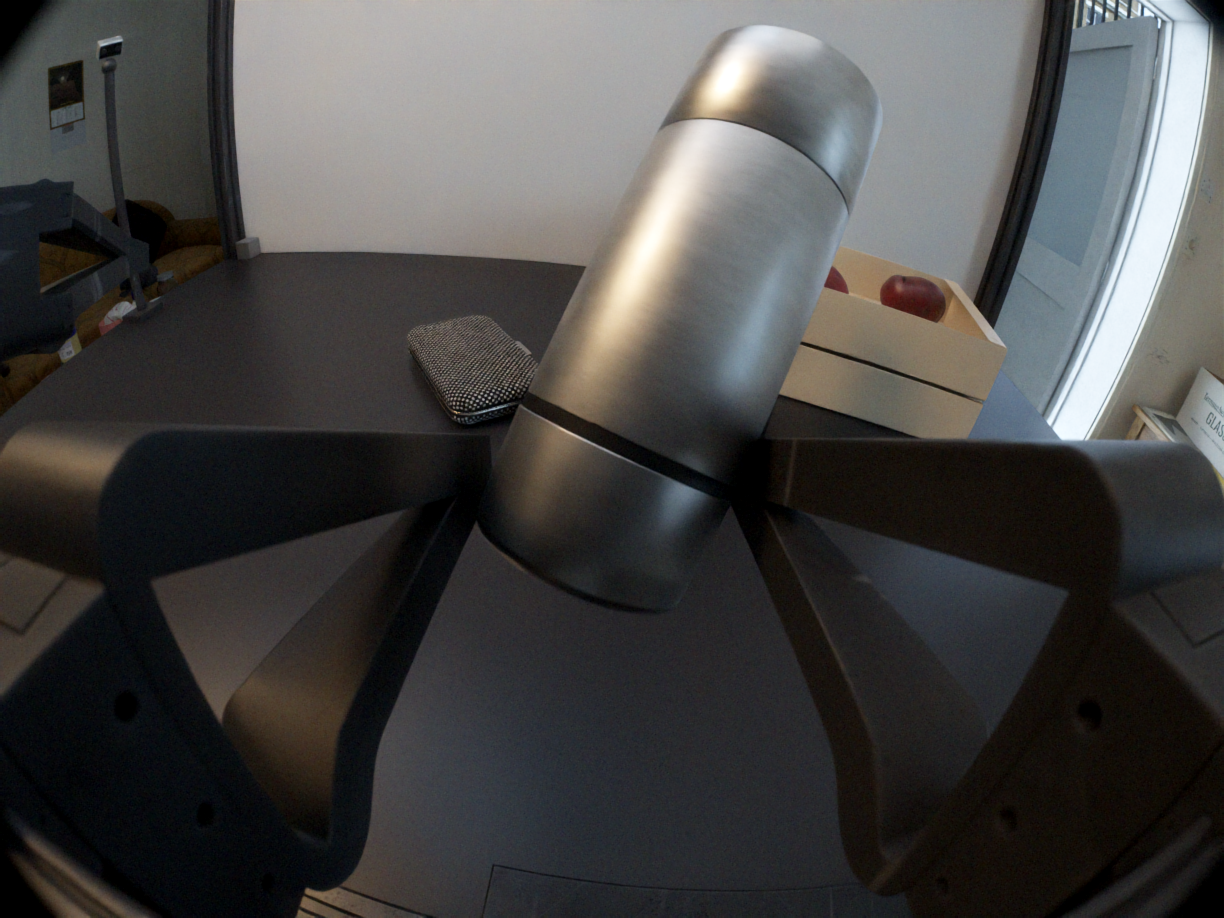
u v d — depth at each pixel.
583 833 0.215
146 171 2.420
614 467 0.070
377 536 0.353
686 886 0.195
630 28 0.620
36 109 1.258
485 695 0.271
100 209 2.126
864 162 0.076
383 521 0.365
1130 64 0.835
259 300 0.678
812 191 0.070
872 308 0.478
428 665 0.280
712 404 0.071
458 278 0.773
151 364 0.511
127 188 2.303
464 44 0.644
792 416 0.540
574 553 0.071
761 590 0.352
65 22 1.107
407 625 0.064
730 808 0.230
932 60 0.573
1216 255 0.844
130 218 2.085
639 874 0.199
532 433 0.076
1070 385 1.419
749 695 0.286
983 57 0.545
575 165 0.760
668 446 0.071
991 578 0.372
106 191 2.123
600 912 0.158
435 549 0.073
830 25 0.575
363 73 0.670
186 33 2.163
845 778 0.051
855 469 0.054
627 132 0.721
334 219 0.834
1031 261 1.700
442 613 0.311
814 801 0.232
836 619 0.062
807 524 0.078
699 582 0.353
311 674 0.052
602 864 0.202
